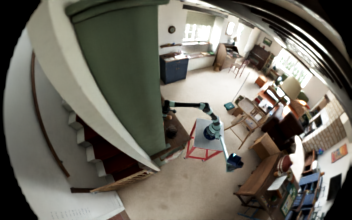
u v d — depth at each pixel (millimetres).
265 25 986
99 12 93
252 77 3879
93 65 173
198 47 3323
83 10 70
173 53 2543
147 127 515
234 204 1261
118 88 265
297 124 1229
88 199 578
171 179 1533
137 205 1180
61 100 793
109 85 240
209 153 1862
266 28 1059
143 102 370
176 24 1954
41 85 405
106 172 1111
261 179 1019
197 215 1167
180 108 2427
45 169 259
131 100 329
